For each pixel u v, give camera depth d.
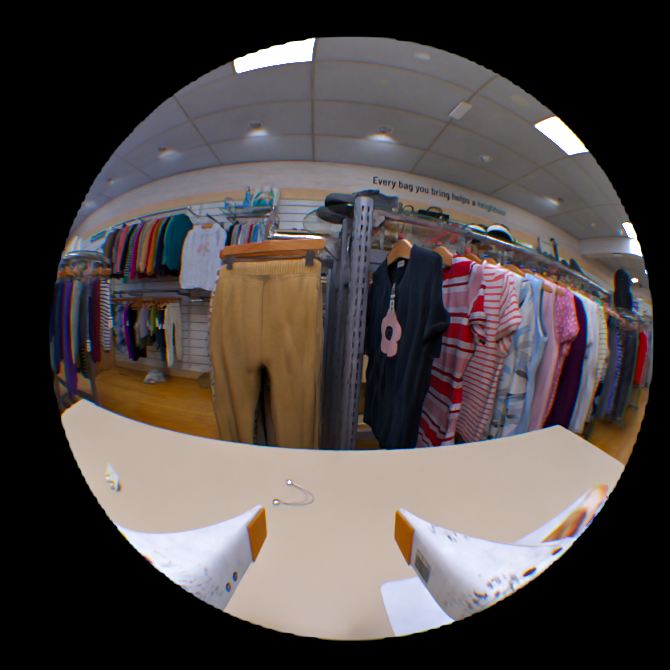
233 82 0.927
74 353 0.596
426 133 1.849
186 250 2.212
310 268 0.675
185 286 2.263
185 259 2.219
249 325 0.712
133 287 2.525
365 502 0.327
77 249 0.647
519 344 0.630
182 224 2.223
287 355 0.695
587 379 0.730
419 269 0.618
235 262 0.779
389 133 1.943
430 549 0.067
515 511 0.266
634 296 3.158
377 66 0.940
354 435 0.770
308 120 1.765
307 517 0.285
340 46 0.637
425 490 0.354
